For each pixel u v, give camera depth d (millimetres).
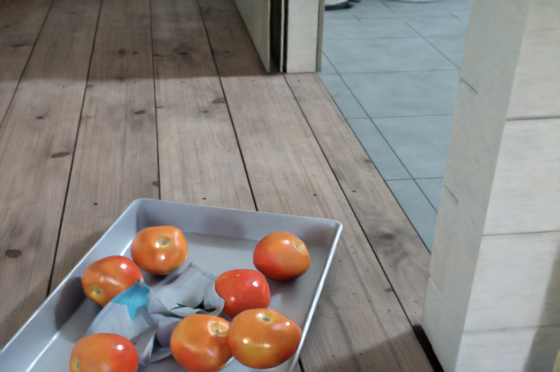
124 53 1999
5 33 2150
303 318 990
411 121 1602
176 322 925
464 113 790
